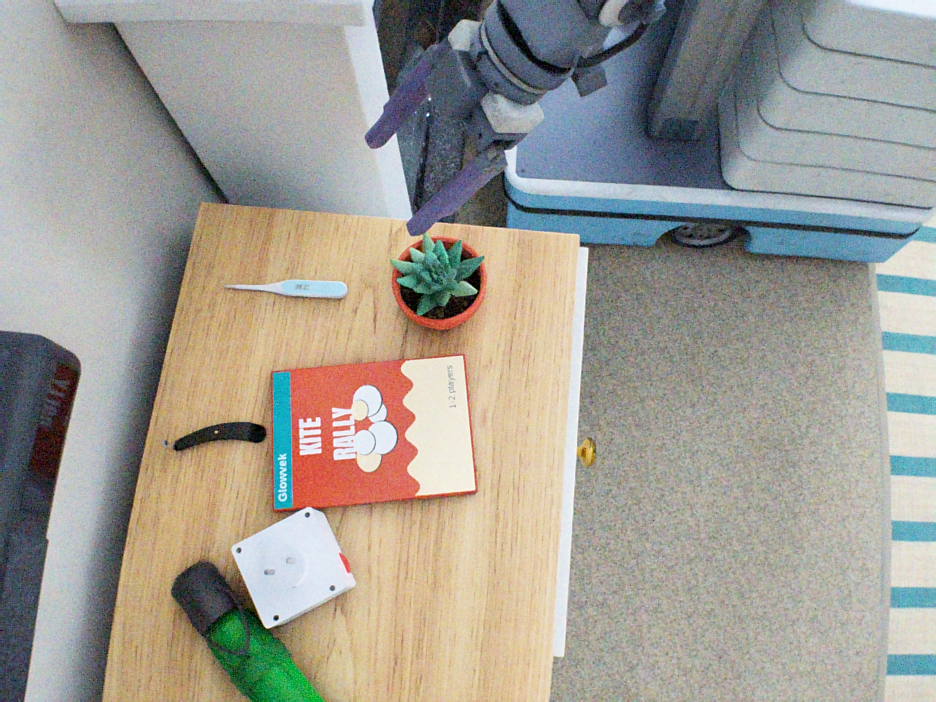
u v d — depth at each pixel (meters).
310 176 0.829
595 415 1.199
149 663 0.628
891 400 1.197
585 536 1.142
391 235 0.748
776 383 1.211
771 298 1.255
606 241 1.227
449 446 0.669
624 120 1.106
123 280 0.712
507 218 1.192
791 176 1.018
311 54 0.623
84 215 0.630
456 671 0.626
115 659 0.629
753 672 1.078
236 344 0.715
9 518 0.417
